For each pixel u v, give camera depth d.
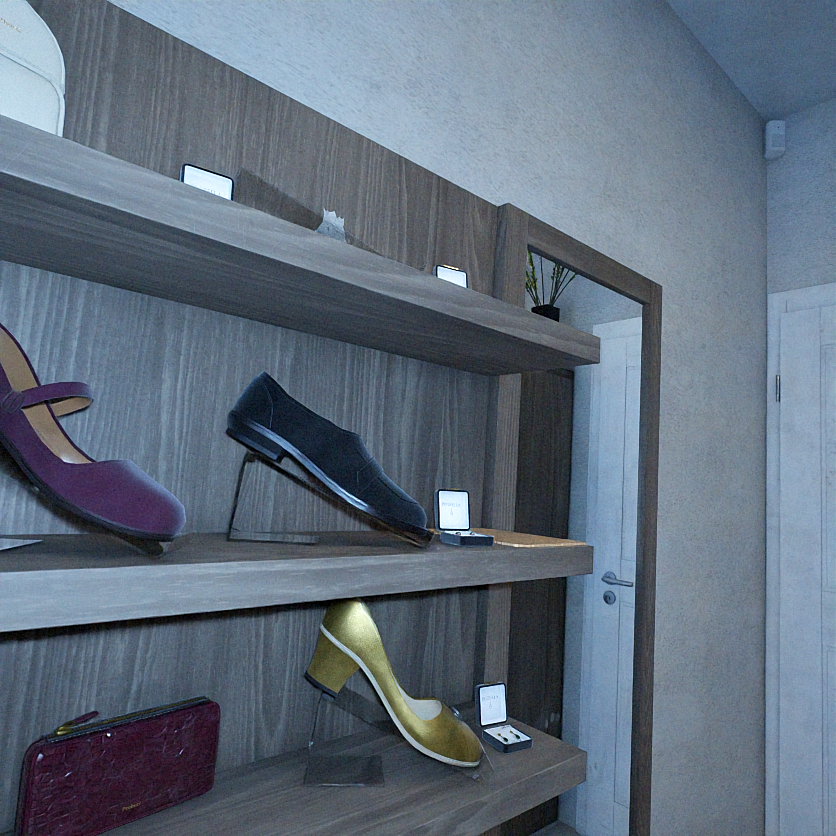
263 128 0.780
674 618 1.531
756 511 1.923
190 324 0.708
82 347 0.631
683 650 1.558
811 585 1.831
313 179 0.828
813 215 1.970
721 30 1.710
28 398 0.474
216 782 0.685
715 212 1.790
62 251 0.551
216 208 0.501
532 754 0.809
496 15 1.142
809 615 1.826
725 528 1.759
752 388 1.937
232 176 0.749
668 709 1.494
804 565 1.851
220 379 0.730
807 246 1.973
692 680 1.585
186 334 0.704
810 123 2.009
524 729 0.890
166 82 0.699
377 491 0.661
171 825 0.598
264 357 0.770
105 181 0.445
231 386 0.739
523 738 0.839
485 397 1.047
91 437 0.634
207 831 0.592
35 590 0.407
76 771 0.557
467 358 0.909
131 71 0.674
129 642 0.651
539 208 1.211
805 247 1.977
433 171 1.017
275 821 0.616
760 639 1.908
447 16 1.053
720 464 1.751
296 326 0.777
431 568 0.648
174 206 0.478
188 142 0.714
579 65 1.327
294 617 0.785
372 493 0.657
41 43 0.530
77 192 0.433
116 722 0.593
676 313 1.598
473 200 1.044
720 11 1.644
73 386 0.494
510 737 0.836
